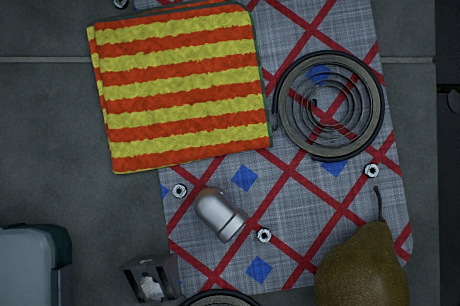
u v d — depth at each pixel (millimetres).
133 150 446
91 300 447
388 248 397
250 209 447
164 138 445
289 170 448
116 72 452
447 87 1255
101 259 449
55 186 454
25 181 456
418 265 442
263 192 447
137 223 450
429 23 455
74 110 458
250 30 453
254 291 442
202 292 439
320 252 443
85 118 458
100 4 464
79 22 464
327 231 444
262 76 450
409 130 449
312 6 457
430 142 448
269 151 449
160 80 448
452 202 1232
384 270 374
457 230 1227
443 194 1233
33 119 459
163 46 450
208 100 446
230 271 444
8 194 455
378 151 447
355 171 446
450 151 1240
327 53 449
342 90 445
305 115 451
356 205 444
